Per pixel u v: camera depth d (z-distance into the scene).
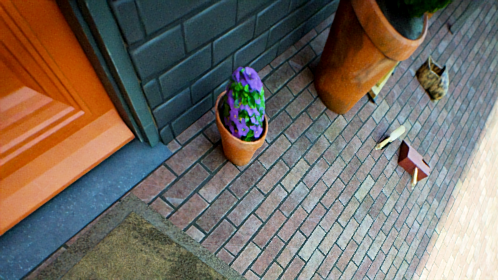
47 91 0.349
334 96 0.801
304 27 0.774
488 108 1.582
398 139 1.074
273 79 0.752
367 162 0.961
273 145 0.745
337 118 0.888
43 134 0.379
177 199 0.601
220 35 0.481
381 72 0.695
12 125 0.342
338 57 0.684
